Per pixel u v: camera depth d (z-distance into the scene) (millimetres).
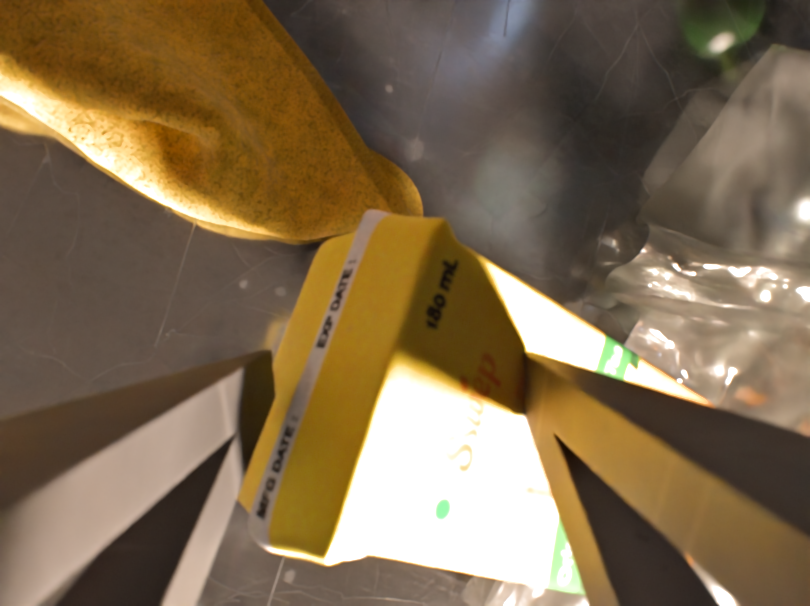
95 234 180
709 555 51
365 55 214
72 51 160
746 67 272
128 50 165
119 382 177
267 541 93
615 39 250
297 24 207
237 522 182
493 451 100
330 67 209
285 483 94
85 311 177
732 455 55
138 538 75
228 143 169
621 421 67
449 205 217
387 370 87
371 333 93
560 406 87
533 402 100
